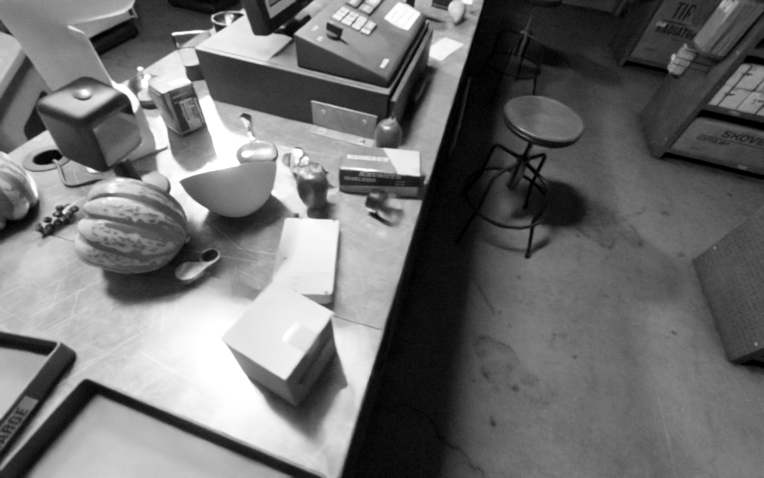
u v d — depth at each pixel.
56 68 0.513
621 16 4.672
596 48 3.901
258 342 0.355
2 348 0.417
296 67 0.695
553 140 1.380
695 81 2.391
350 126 0.742
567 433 1.364
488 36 3.772
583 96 3.146
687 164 2.643
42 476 0.348
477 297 1.705
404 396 1.383
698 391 1.531
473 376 1.462
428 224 1.969
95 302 0.468
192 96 0.664
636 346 1.634
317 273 0.504
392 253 0.574
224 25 0.814
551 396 1.446
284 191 0.634
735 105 2.271
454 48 1.096
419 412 1.352
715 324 1.761
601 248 2.001
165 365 0.429
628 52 3.546
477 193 2.177
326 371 0.445
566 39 3.971
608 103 3.116
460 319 1.621
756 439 1.430
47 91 1.376
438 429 1.322
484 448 1.300
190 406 0.404
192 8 3.310
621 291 1.825
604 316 1.718
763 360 1.572
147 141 0.650
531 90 3.108
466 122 2.667
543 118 1.465
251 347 0.351
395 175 0.620
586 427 1.386
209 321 0.469
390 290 0.530
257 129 0.737
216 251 0.522
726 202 2.402
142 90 0.716
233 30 0.765
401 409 1.352
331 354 0.451
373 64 0.678
